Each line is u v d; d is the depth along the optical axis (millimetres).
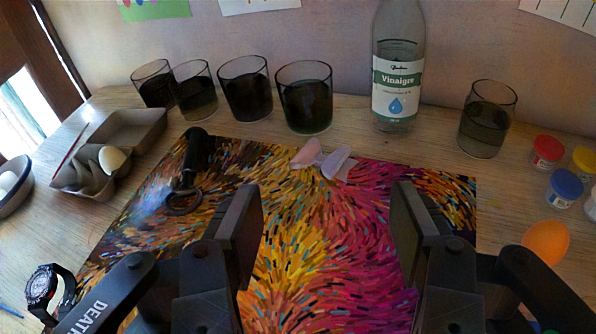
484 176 354
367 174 379
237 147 445
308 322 267
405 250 95
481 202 329
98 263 333
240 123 488
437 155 388
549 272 60
